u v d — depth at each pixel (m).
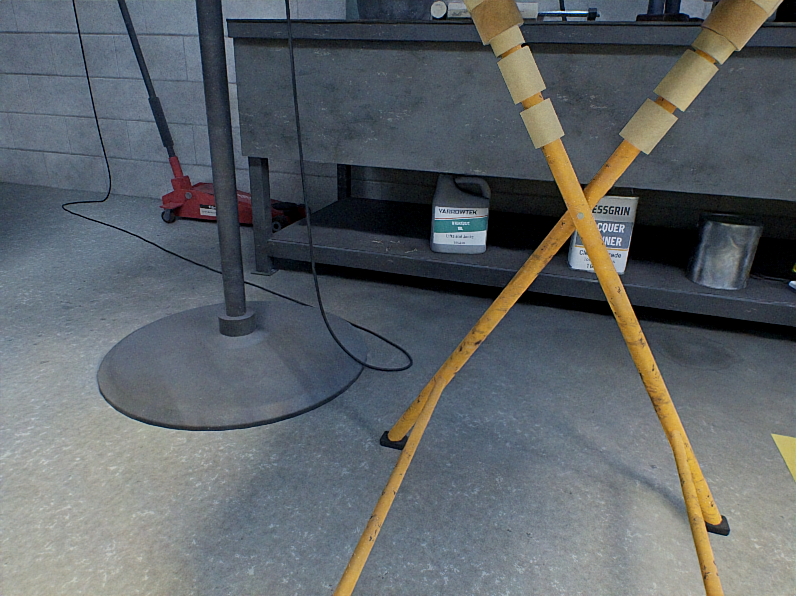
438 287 1.937
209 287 1.876
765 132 1.367
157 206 2.895
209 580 0.816
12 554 0.849
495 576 0.837
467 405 1.261
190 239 2.375
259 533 0.901
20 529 0.894
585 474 1.056
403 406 1.250
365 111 1.646
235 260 1.329
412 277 2.022
